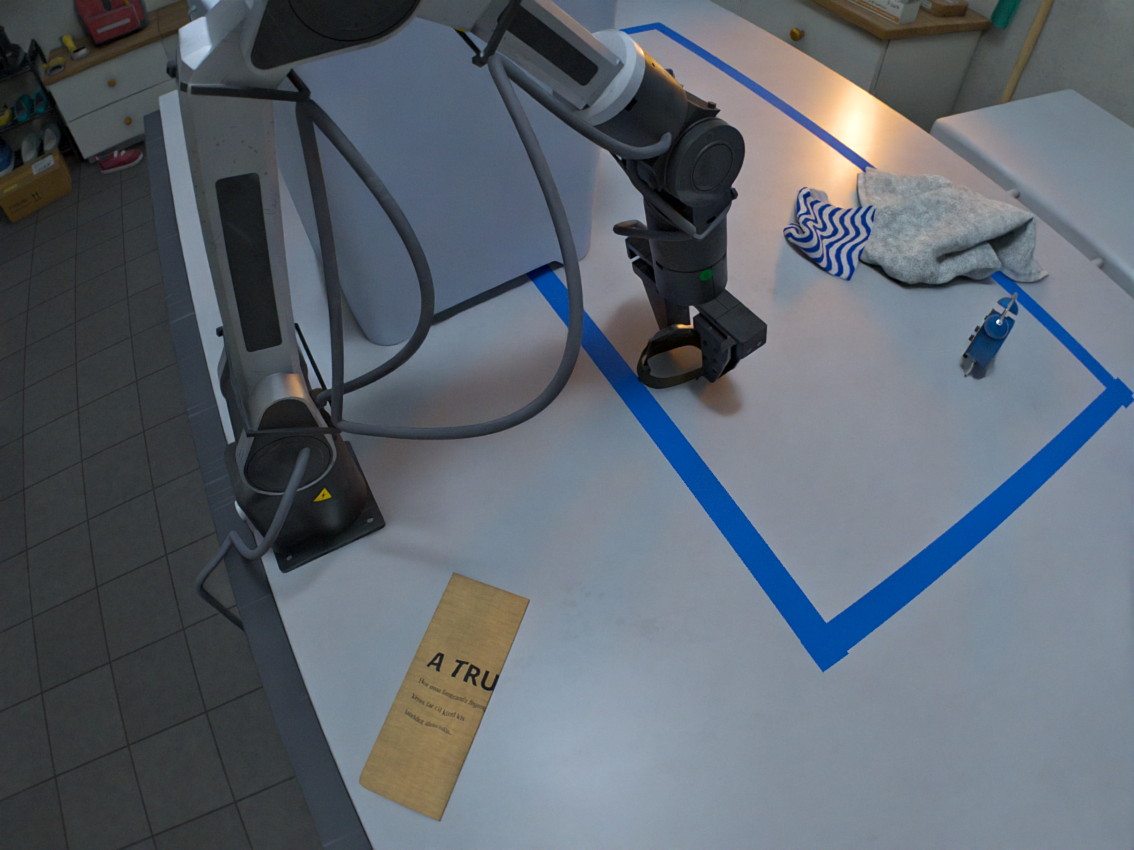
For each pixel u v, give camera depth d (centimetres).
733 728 42.3
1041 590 47.1
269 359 35.6
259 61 21.9
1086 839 35.9
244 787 113.7
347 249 51.2
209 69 22.7
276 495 44.1
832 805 39.0
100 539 143.7
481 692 43.5
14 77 222.6
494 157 52.1
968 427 56.5
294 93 24.6
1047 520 50.7
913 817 38.0
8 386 172.1
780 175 78.3
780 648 45.5
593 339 62.2
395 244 53.0
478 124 48.7
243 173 26.9
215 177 26.3
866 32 120.6
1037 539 49.7
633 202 74.4
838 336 62.7
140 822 107.6
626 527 51.2
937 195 67.7
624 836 38.4
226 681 125.9
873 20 116.7
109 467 155.7
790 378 59.6
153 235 210.6
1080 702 41.5
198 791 112.5
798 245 68.6
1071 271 70.0
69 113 218.5
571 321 29.9
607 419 57.0
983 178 80.7
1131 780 37.8
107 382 172.2
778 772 40.5
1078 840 35.9
